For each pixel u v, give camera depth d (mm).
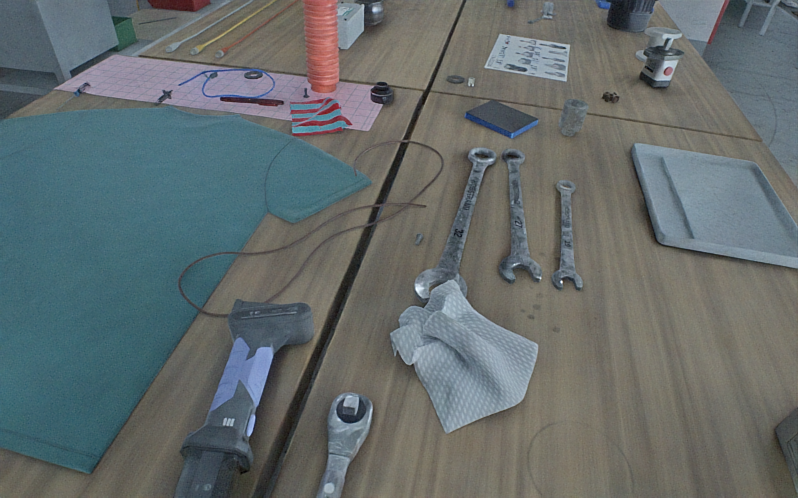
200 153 897
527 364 576
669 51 1204
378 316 632
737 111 1176
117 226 734
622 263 731
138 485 460
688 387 571
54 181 814
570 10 1762
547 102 1144
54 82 2687
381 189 849
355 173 861
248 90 1116
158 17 3589
